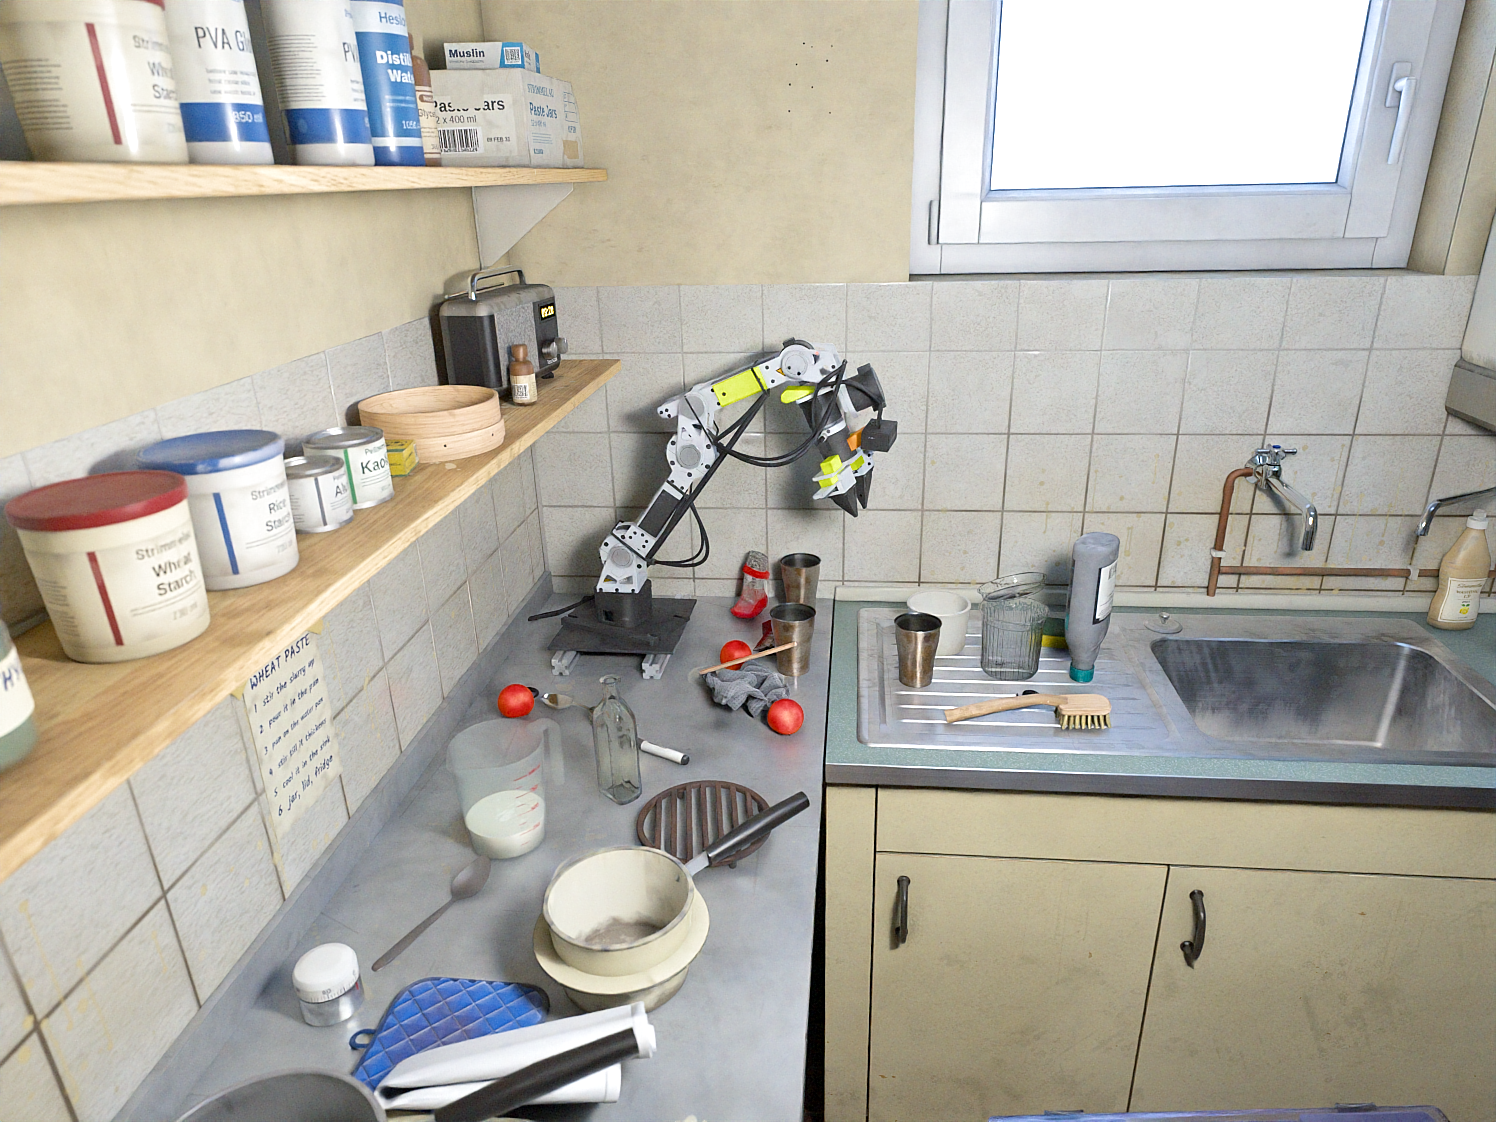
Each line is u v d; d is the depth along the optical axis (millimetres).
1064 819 1454
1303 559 1854
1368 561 1843
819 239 1720
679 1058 956
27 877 760
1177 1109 1650
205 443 826
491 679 1689
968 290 1728
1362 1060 1571
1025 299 1725
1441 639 1750
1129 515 1854
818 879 2253
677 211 1726
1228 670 1784
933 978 1594
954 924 1548
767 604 1939
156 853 901
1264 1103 1626
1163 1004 1568
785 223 1716
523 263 1787
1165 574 1892
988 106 1710
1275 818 1418
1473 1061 1550
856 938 1578
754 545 1953
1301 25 1640
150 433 885
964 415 1813
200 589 736
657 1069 944
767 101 1645
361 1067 942
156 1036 905
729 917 1135
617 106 1670
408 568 1402
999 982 1584
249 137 863
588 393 1600
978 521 1888
